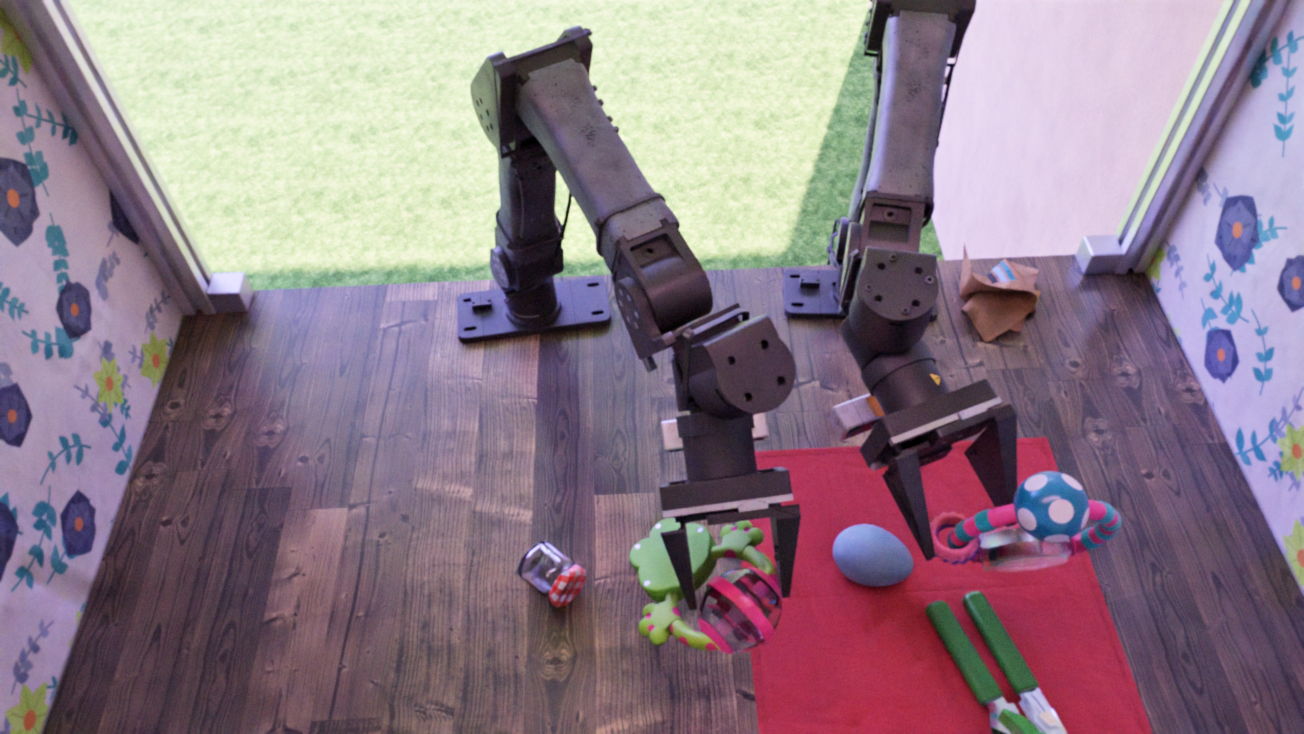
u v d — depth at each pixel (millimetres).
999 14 2107
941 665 936
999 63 2117
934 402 783
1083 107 1721
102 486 1029
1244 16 966
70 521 970
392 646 957
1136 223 1191
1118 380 1146
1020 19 1992
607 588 992
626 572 1003
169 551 1026
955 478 1065
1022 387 1142
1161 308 1215
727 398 683
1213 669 931
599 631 964
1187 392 1134
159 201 1099
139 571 1012
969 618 965
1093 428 1105
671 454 1092
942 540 1019
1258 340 1029
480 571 1006
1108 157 1635
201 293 1201
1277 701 911
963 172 2382
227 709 921
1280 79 975
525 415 1128
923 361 805
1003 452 788
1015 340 1186
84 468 998
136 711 922
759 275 1260
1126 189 1577
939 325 1203
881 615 969
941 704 913
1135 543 1014
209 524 1045
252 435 1116
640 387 1150
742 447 759
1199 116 1060
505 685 932
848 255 819
